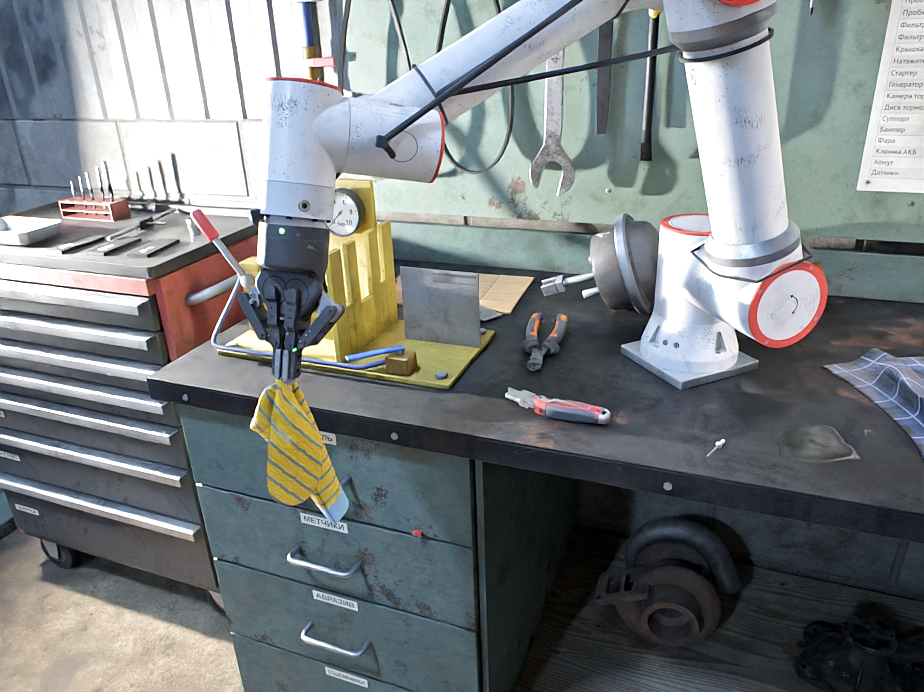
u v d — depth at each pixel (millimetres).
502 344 1241
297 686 1413
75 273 1468
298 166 719
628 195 1434
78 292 1482
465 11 1410
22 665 1750
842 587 1615
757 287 885
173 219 1818
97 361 1525
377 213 1719
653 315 1121
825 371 1097
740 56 771
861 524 814
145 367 1486
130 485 1693
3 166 2139
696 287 995
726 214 874
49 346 1604
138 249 1544
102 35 1821
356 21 1502
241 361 1223
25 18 1893
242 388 1130
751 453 903
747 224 867
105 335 1465
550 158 1403
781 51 1236
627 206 1444
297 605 1307
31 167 2097
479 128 1495
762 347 1185
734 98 793
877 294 1350
